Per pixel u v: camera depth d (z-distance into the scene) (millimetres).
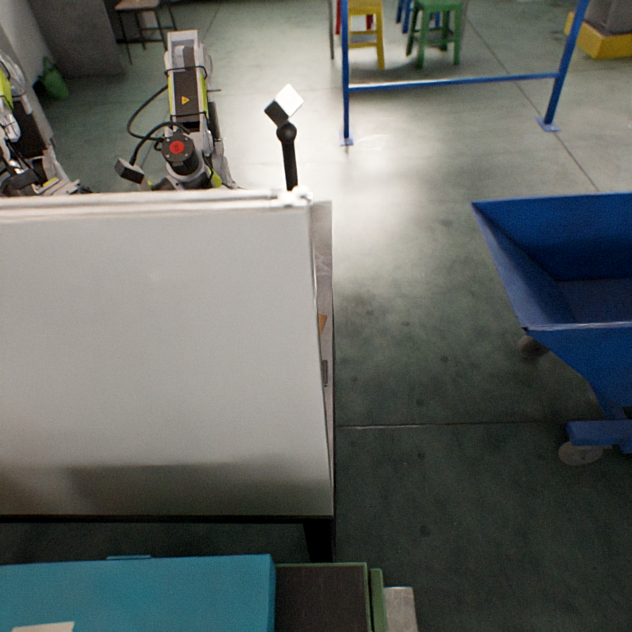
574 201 1418
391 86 3011
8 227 384
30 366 515
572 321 1461
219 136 1184
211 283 421
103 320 459
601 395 1520
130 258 403
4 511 803
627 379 1208
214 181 1029
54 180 961
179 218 373
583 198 1410
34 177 885
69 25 4120
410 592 562
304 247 389
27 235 390
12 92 1126
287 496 729
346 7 2704
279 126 584
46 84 3854
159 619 496
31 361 508
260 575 519
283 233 380
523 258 1489
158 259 403
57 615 506
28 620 506
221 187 1272
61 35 4174
